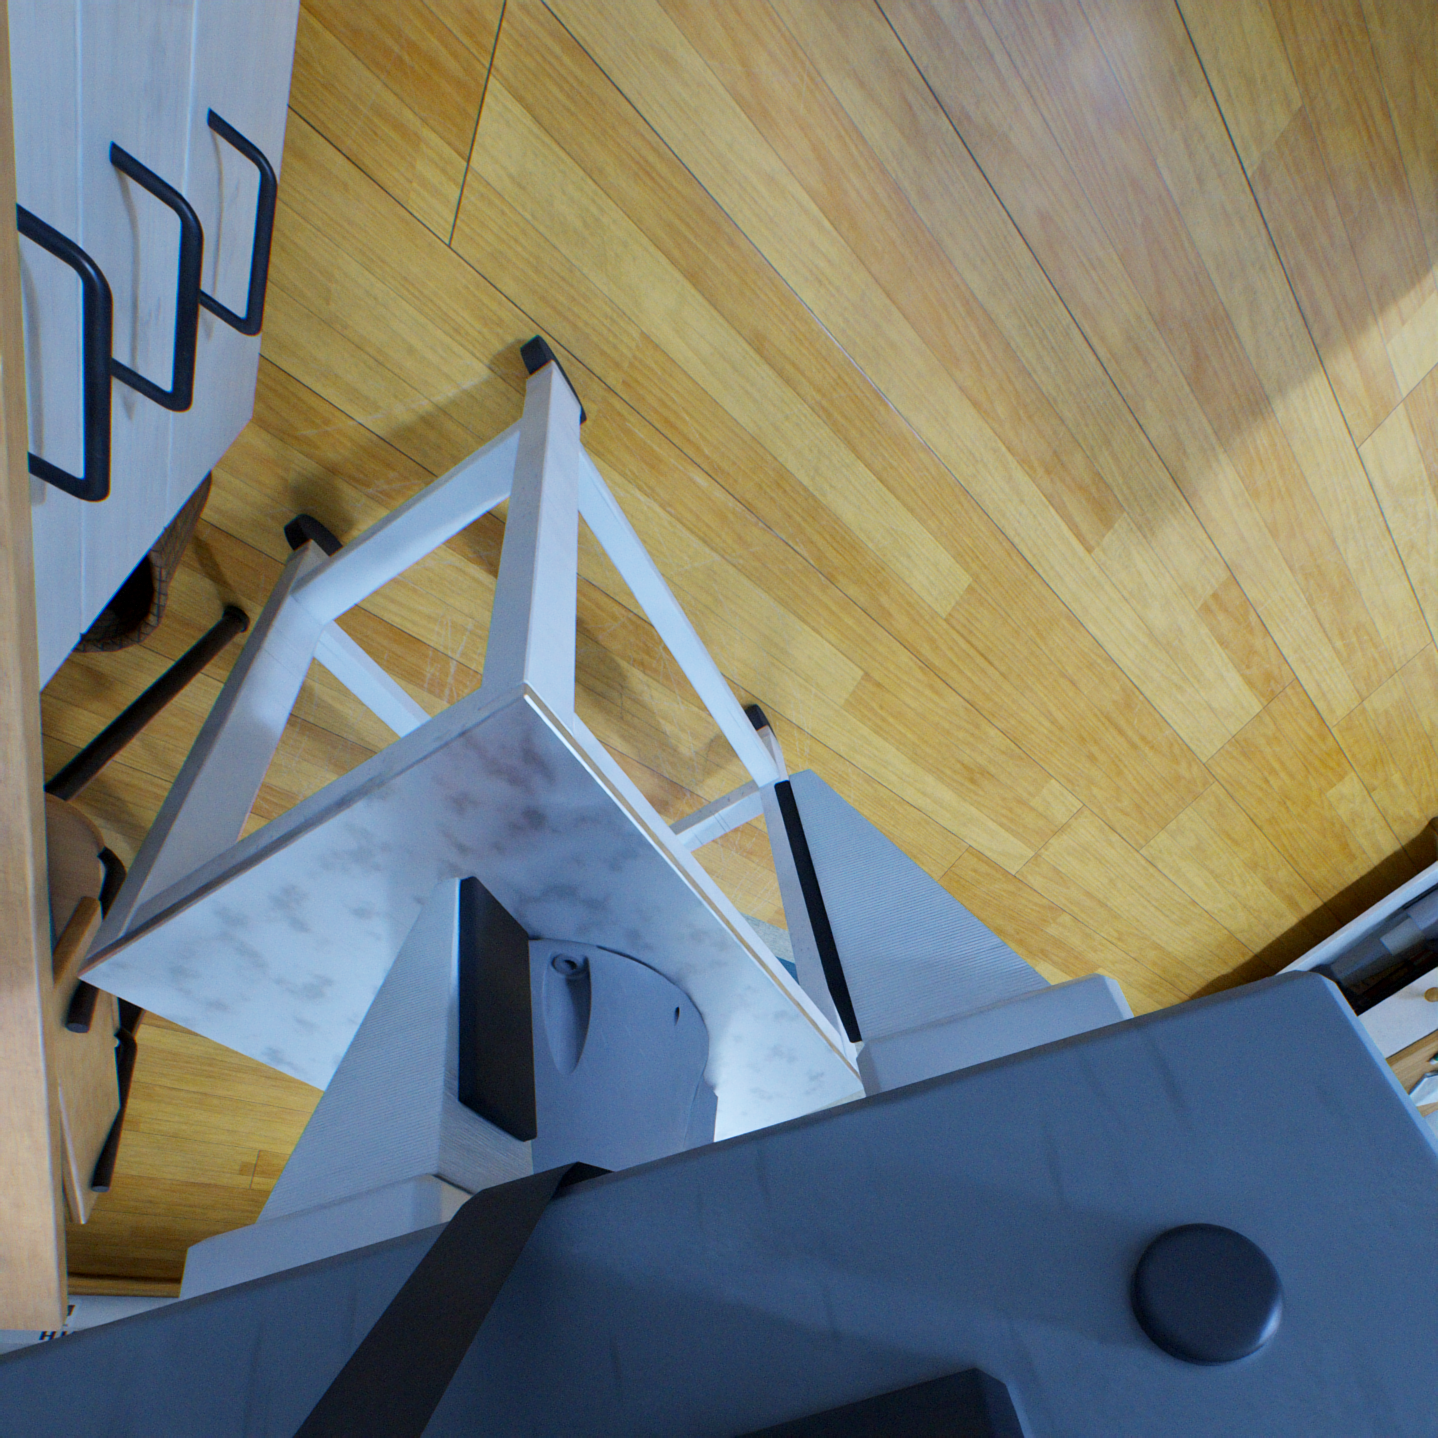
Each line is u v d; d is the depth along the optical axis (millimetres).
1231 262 846
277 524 851
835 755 1230
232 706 634
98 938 495
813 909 76
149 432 501
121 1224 1827
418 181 682
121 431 460
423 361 773
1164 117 747
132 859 1120
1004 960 68
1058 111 730
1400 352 949
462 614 959
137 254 421
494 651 447
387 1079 73
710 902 552
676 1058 589
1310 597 1187
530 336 775
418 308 743
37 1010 511
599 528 762
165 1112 1555
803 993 704
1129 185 780
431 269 725
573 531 591
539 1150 479
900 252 783
